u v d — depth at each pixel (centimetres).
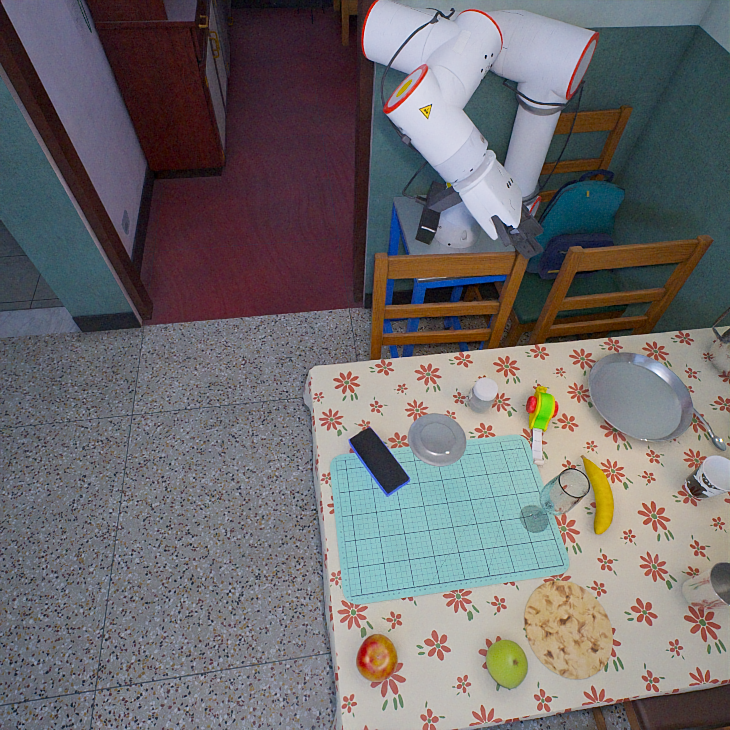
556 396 117.8
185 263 240.2
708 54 140.9
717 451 111.4
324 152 293.8
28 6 156.8
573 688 85.4
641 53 147.9
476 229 146.3
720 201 141.7
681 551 98.9
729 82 135.1
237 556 167.0
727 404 118.3
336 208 266.5
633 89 157.2
